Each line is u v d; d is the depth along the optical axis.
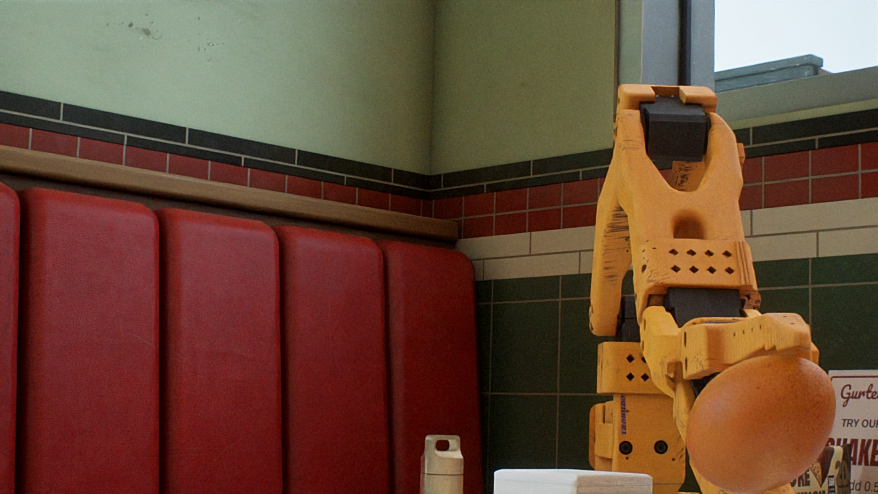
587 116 1.599
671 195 0.677
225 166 1.557
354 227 1.622
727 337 0.520
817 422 0.459
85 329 1.286
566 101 1.625
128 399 1.306
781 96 1.420
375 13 1.733
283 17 1.631
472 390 1.629
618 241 0.758
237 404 1.392
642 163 0.690
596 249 0.768
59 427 1.252
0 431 1.212
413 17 1.779
